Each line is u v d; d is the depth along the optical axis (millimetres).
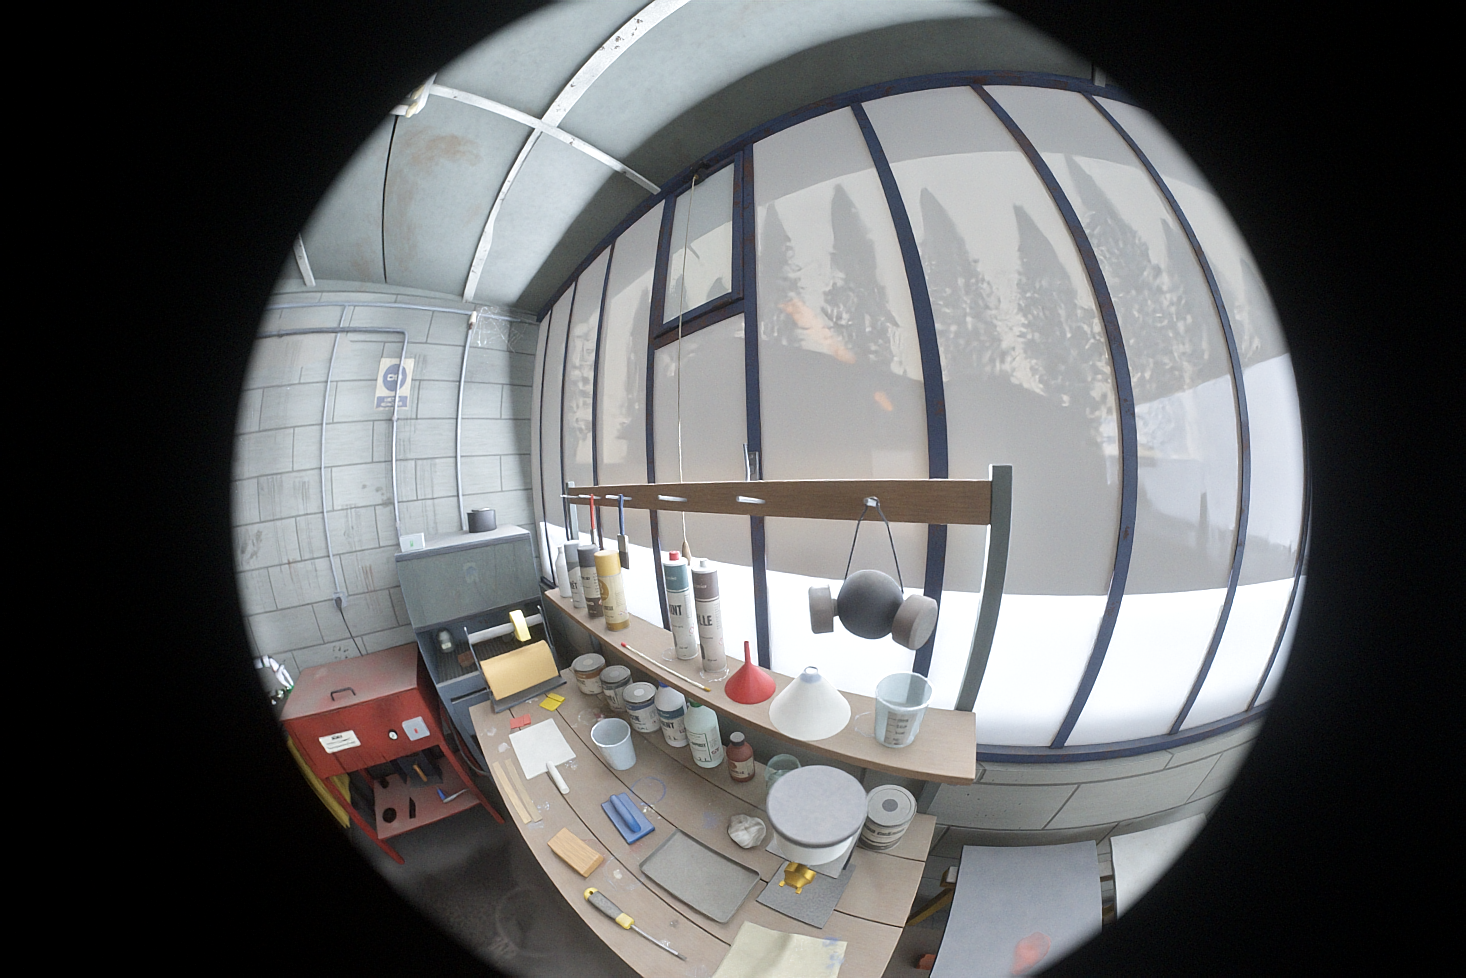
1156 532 224
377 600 587
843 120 369
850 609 384
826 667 563
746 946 131
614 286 853
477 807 559
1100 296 225
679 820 406
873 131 341
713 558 689
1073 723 285
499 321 1099
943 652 439
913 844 309
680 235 665
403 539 558
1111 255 188
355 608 464
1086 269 227
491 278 823
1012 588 376
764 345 566
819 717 366
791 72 257
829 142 405
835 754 324
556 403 1143
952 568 428
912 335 421
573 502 924
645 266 755
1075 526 315
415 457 812
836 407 506
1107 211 154
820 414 523
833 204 442
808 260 492
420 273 528
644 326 762
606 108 292
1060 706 312
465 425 1043
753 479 590
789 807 209
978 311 357
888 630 372
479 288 855
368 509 586
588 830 324
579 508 1056
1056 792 251
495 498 1222
